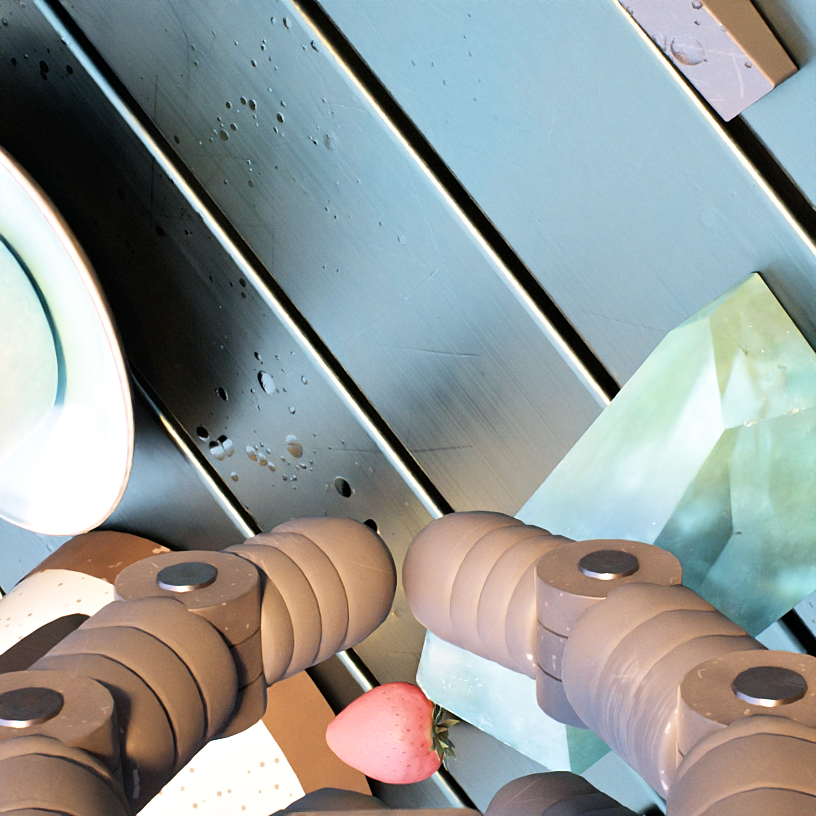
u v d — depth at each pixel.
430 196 0.432
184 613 0.228
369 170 0.440
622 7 0.376
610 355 0.420
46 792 0.190
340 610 0.244
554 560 0.238
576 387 0.430
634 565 0.235
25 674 0.213
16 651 0.470
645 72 0.379
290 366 0.490
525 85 0.400
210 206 0.486
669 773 0.211
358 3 0.419
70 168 0.511
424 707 0.503
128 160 0.494
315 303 0.473
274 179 0.462
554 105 0.398
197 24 0.454
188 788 0.521
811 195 0.368
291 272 0.474
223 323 0.500
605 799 0.263
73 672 0.213
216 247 0.487
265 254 0.477
